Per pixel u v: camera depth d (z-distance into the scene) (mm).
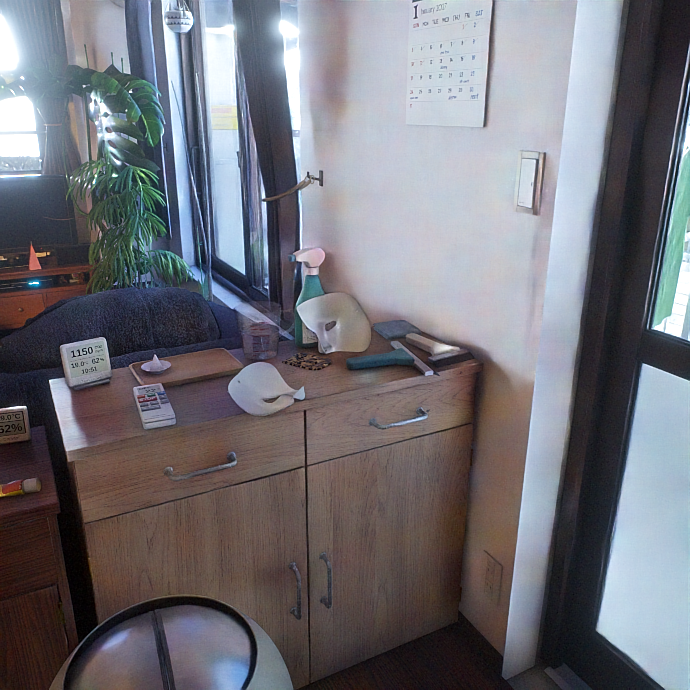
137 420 1182
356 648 1561
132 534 1189
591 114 1198
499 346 1431
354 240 1953
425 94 1518
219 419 1191
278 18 1914
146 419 1141
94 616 1359
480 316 1474
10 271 3816
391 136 1685
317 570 1426
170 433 1154
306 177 2186
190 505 1227
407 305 1743
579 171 1227
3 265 3888
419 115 1552
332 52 1893
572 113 1176
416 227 1647
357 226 1922
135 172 3267
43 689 1214
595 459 1443
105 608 1210
